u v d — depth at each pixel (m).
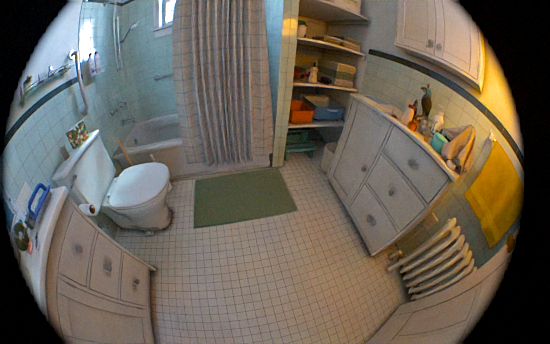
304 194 1.351
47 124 0.270
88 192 0.579
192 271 0.852
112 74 0.891
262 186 1.396
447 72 0.345
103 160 0.755
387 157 0.722
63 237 0.206
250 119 1.132
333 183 1.308
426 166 0.479
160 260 0.868
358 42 0.889
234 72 0.889
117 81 1.005
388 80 0.842
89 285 0.243
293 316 0.677
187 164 1.371
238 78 0.974
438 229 0.579
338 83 1.161
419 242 0.730
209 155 1.286
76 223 0.295
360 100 0.821
